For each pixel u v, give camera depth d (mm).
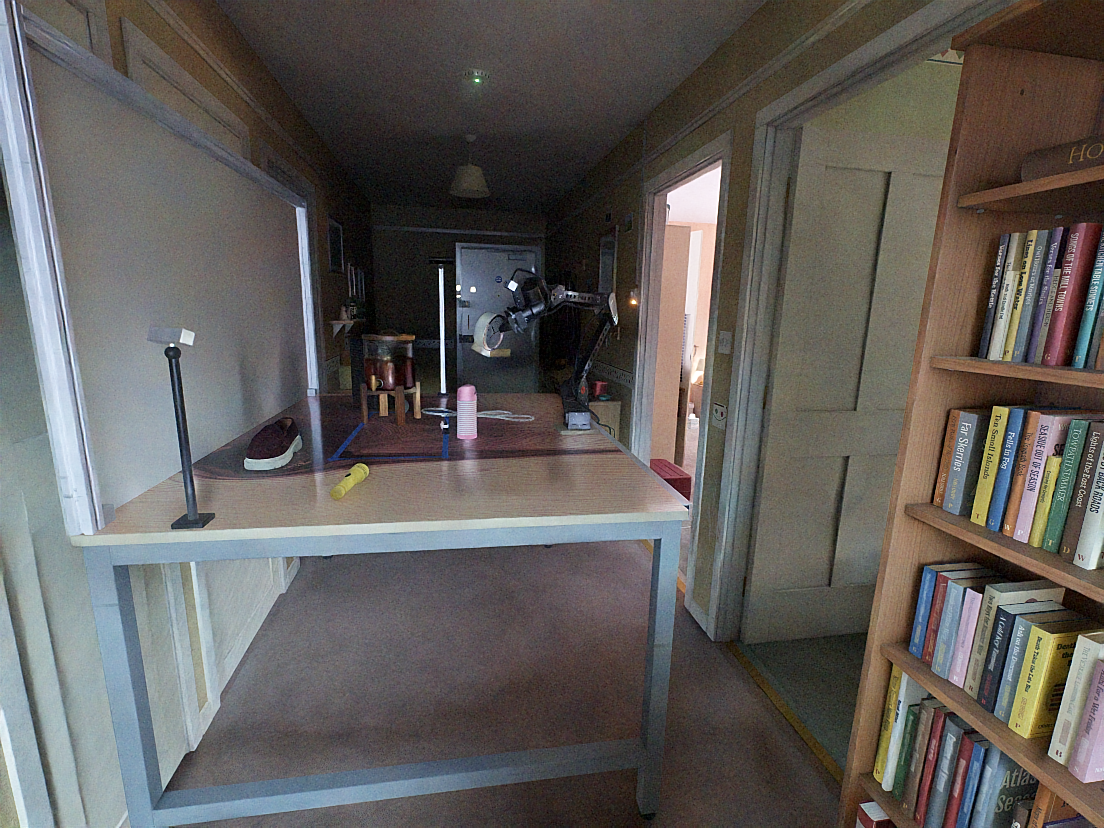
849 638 2314
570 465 1612
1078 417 787
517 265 6110
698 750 1702
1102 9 725
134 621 1158
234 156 1756
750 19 1940
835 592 2270
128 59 1373
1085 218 903
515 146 3566
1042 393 973
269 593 2390
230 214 1812
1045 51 842
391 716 1810
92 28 1235
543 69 2409
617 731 1770
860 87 1486
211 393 1658
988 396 966
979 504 889
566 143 3474
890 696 1053
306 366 2688
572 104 2811
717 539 2212
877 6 1370
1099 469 723
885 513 2248
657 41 2134
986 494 878
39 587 1063
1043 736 821
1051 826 787
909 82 1996
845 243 1956
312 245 3268
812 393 2062
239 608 2073
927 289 910
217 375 1700
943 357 905
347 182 4401
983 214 886
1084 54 848
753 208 1914
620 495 1361
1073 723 755
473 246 5946
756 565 2166
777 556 2176
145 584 1429
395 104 2873
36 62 982
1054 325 785
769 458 2072
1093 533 730
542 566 2892
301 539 1140
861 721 1077
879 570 1022
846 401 2098
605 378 3822
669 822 1459
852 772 1103
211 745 1674
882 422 2133
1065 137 884
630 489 1409
